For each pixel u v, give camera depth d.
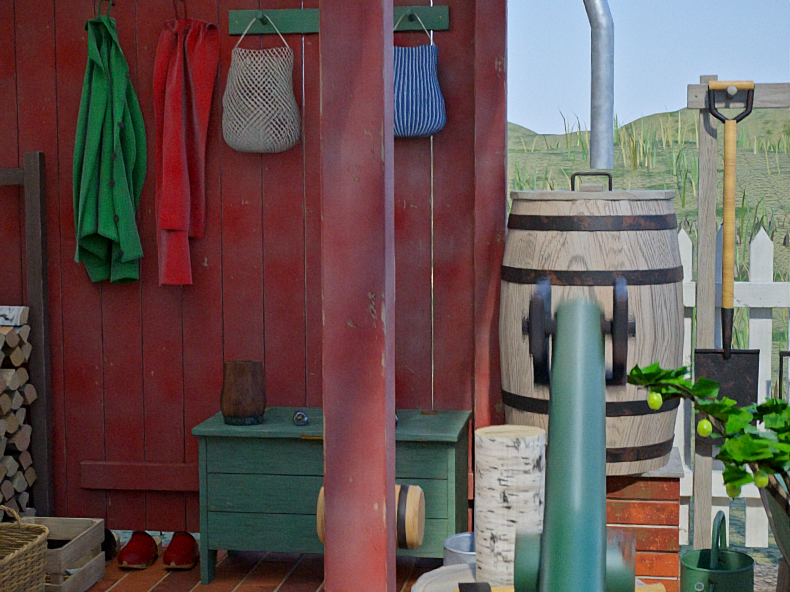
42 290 4.317
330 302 1.967
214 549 3.999
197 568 4.177
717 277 4.096
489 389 4.168
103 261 4.296
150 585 4.006
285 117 4.154
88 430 4.447
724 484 1.945
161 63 4.267
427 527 3.899
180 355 4.380
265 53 4.256
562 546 0.500
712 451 4.142
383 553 1.988
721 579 3.304
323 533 2.100
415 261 4.242
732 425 2.140
